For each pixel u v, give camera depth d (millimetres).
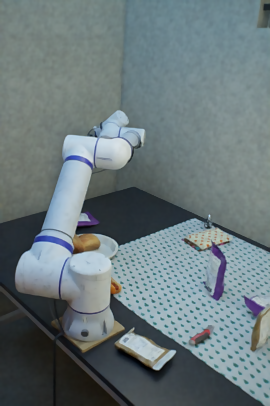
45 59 2712
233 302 1993
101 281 1627
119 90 3174
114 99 3170
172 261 2287
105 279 1639
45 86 2771
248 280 2165
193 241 2452
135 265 2231
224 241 2467
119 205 2895
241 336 1786
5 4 2446
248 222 2618
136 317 1858
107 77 3067
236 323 1859
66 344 1699
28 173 2891
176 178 2970
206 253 2384
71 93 2914
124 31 3038
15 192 2871
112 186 3431
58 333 1740
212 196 2776
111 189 3434
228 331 1805
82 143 2002
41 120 2829
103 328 1719
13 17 2499
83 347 1657
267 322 1703
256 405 1475
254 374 1601
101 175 3319
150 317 1862
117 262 2247
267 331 1740
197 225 2690
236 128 2545
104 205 2881
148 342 1674
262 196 2512
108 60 3027
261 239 2576
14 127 2720
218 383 1553
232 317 1894
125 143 2061
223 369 1614
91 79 2984
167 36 2776
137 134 2456
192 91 2721
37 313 1844
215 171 2719
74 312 1679
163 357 1611
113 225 2626
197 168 2819
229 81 2515
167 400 1472
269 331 1824
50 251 1699
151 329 1794
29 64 2653
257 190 2528
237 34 2417
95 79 3005
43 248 1706
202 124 2717
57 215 1800
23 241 2388
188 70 2711
